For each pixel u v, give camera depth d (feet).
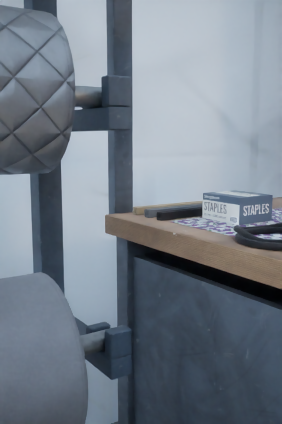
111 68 3.562
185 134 5.565
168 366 3.371
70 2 4.592
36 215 3.195
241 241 2.575
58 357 2.079
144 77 5.156
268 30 6.082
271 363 2.573
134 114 5.152
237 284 4.127
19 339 2.033
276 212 3.702
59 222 3.228
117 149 3.633
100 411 5.395
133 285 3.664
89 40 4.751
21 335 2.045
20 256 4.642
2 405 1.928
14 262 4.616
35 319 2.116
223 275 4.020
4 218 4.506
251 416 2.733
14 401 1.955
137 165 5.267
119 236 3.484
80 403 2.132
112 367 2.552
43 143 2.027
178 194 5.634
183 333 3.194
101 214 5.079
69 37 4.632
